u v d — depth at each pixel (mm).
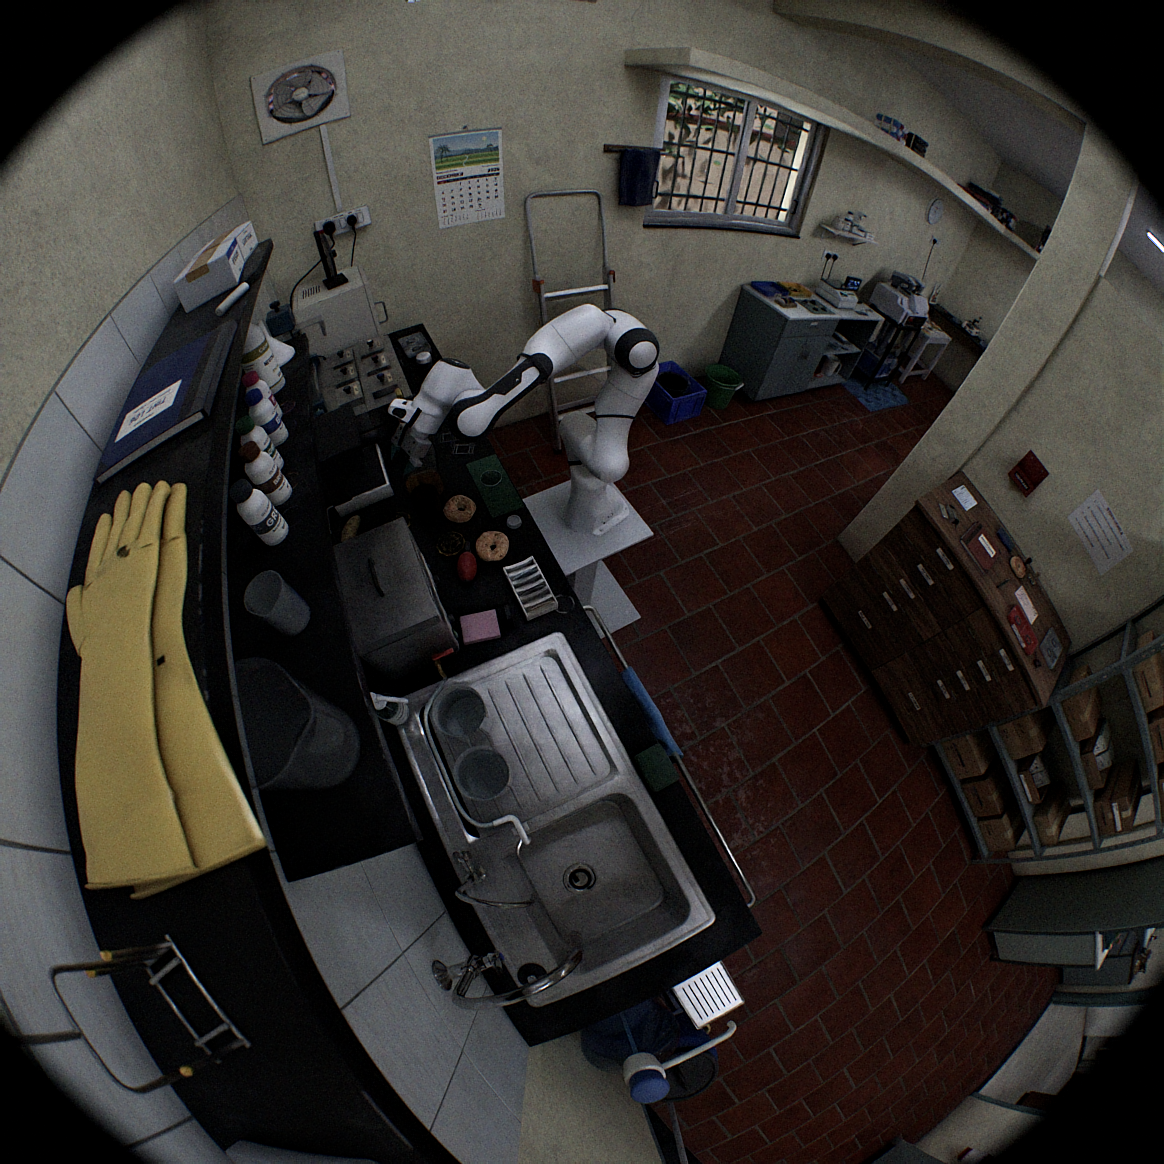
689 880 790
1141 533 567
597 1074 802
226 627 474
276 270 1167
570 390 2567
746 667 1916
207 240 557
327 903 395
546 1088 501
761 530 2281
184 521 222
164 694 168
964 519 1236
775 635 1993
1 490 120
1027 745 1085
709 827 1588
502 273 1692
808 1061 976
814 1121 722
